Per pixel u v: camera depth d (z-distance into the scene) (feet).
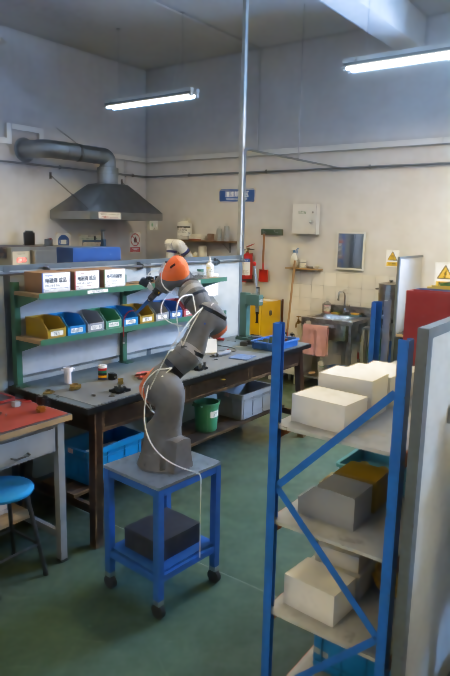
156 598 8.730
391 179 20.440
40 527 10.557
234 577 9.907
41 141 21.182
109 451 11.687
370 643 5.753
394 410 5.279
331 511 6.200
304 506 6.400
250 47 22.747
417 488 5.213
